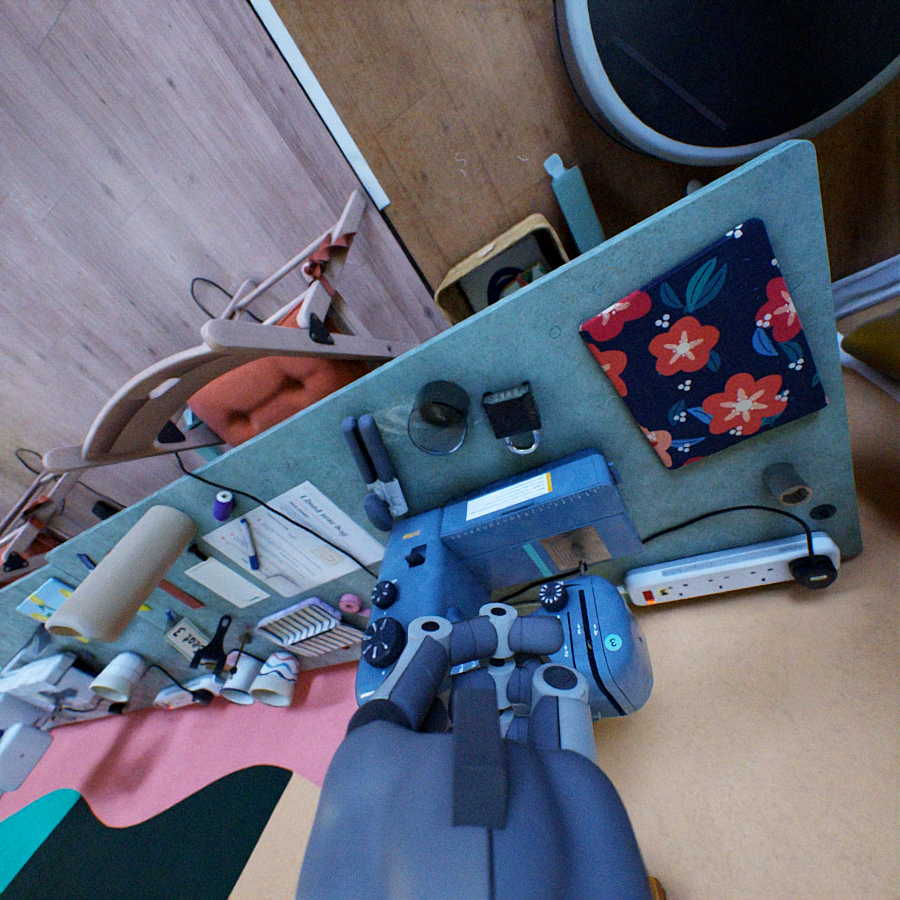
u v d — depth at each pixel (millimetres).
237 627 1006
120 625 630
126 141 1071
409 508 689
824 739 531
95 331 1421
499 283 1117
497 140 982
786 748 543
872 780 487
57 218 1208
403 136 998
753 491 588
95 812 1249
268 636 974
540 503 530
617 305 449
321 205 1108
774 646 626
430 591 541
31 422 1717
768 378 476
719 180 391
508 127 965
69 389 1588
